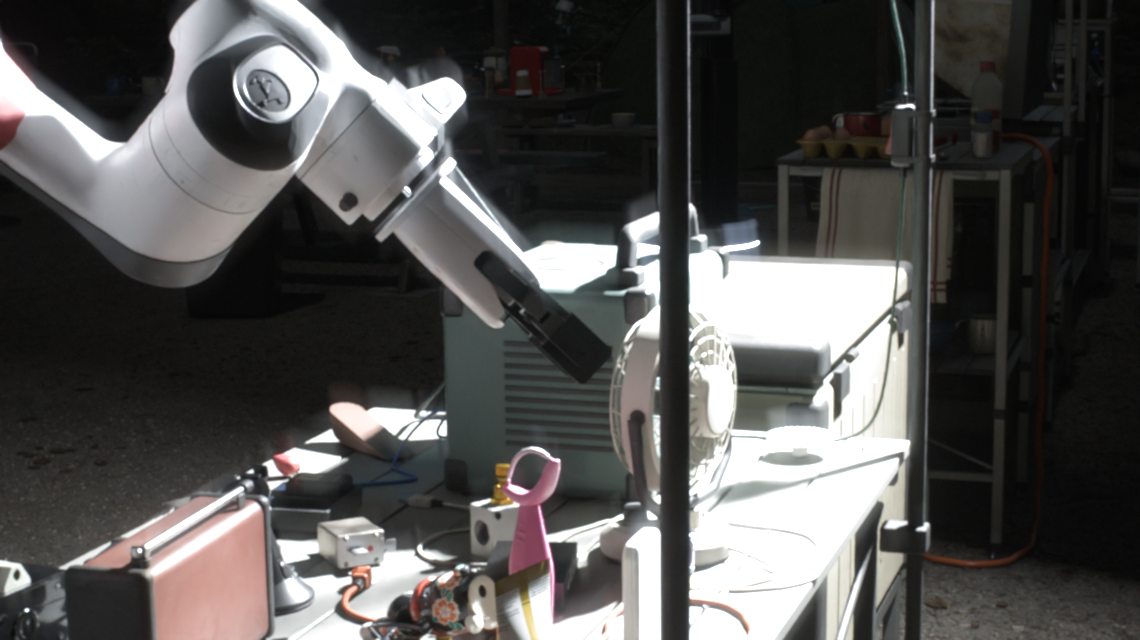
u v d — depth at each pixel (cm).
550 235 942.2
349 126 134.4
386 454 209.8
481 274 131.3
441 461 209.9
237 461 507.8
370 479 202.8
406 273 774.0
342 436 215.9
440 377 612.0
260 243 715.2
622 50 1282.7
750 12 1257.6
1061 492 467.2
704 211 799.0
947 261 407.5
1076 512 449.6
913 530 212.4
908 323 288.8
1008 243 405.4
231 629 145.7
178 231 126.7
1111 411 552.5
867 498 192.9
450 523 186.1
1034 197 454.1
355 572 166.0
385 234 133.4
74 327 707.2
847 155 422.8
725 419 172.3
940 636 366.9
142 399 584.0
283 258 875.9
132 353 656.5
